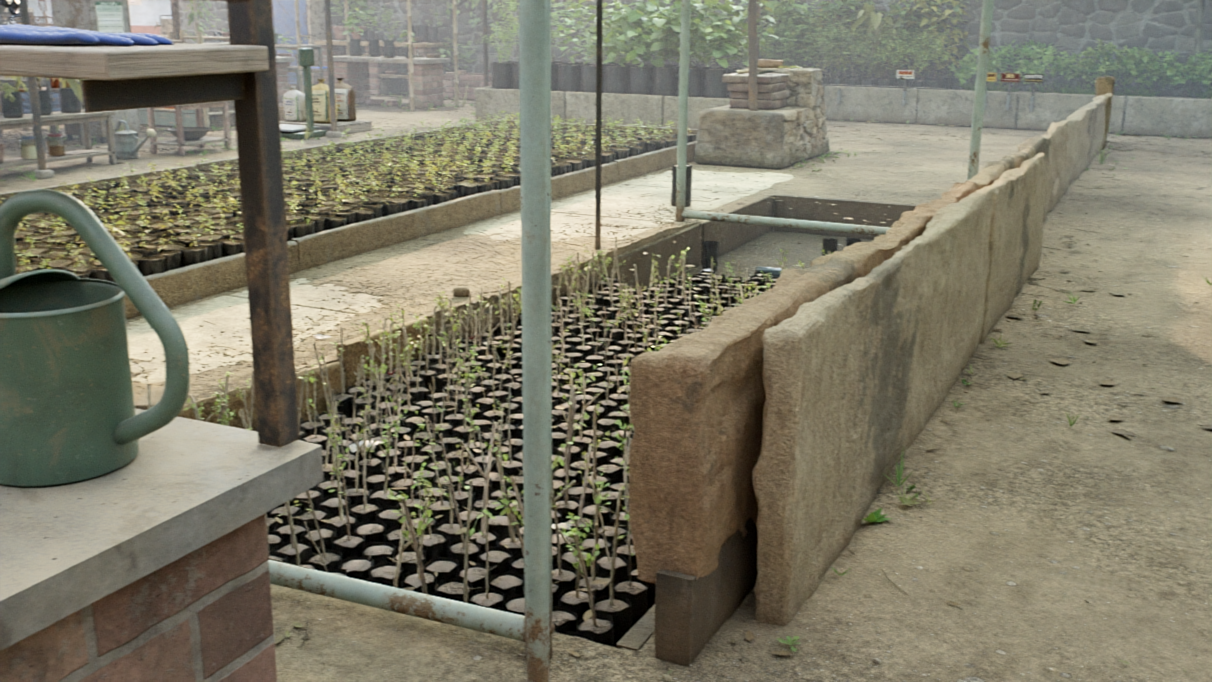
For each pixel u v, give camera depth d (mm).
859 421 2877
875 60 14524
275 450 1218
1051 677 2315
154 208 6356
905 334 3264
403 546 2688
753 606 2585
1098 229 7148
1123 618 2544
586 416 3362
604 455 3602
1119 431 3669
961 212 3830
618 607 2680
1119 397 4020
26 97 10571
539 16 1731
